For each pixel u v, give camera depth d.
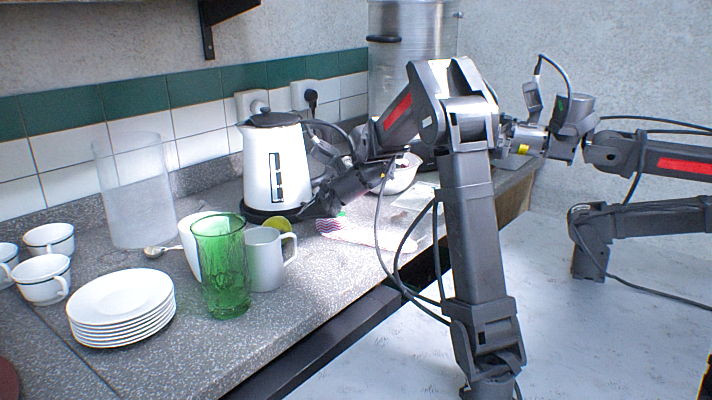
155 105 1.100
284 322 0.738
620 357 0.706
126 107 1.050
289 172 1.029
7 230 0.919
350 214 1.099
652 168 0.786
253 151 1.015
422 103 0.595
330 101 1.559
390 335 0.757
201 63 1.173
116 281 0.756
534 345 0.732
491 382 0.585
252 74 1.290
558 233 1.071
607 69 1.332
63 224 0.931
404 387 0.657
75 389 0.616
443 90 0.623
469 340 0.588
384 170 0.871
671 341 0.737
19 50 0.880
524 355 0.601
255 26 1.270
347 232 1.006
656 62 1.254
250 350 0.681
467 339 0.583
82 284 0.842
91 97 0.989
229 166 1.291
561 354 0.713
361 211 1.113
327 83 1.524
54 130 0.950
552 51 1.408
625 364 0.692
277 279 0.817
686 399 0.631
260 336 0.708
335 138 1.603
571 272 0.915
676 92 1.246
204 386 0.620
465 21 1.548
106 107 1.017
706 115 1.221
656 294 0.851
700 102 1.221
